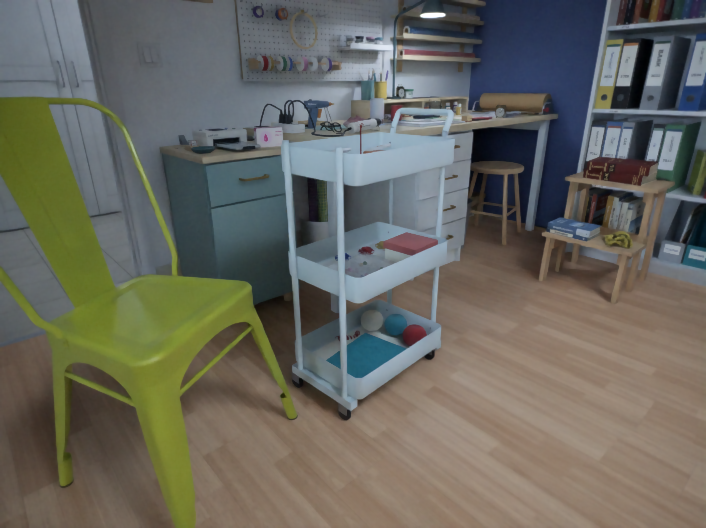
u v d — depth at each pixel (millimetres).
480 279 2266
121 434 1286
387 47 2384
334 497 1081
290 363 1603
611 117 2505
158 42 1766
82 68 3134
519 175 3046
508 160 3078
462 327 1824
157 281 1168
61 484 1113
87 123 3244
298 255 1357
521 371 1543
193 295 1090
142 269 1968
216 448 1232
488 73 3024
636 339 1724
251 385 1488
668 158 2132
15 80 2912
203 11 1846
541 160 2810
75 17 3037
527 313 1928
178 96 1871
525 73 2838
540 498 1072
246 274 1823
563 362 1589
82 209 1088
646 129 2335
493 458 1188
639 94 2274
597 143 2348
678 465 1159
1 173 930
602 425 1297
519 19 2780
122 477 1144
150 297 1082
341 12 2244
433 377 1517
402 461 1182
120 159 1784
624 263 1929
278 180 1803
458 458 1189
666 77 2079
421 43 2726
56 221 1025
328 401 1409
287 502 1070
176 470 886
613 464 1164
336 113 2442
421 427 1298
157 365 845
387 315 1696
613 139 2288
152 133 1843
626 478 1123
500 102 2844
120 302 1059
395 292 2137
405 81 2723
